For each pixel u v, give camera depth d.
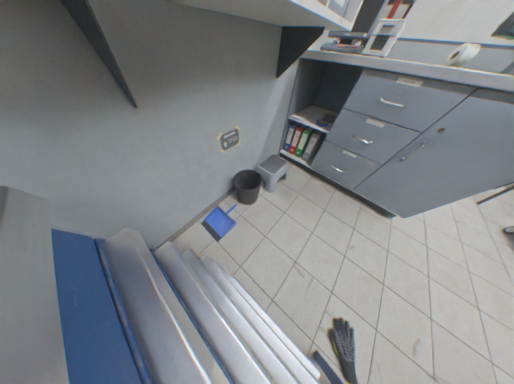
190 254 0.325
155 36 0.299
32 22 0.190
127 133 0.369
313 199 1.159
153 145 0.444
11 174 0.252
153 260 0.155
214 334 0.171
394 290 0.739
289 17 0.371
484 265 0.843
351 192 1.187
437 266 0.831
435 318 0.658
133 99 0.304
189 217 0.867
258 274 0.774
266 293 0.716
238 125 0.721
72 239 0.120
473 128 0.501
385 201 0.954
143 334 0.103
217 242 0.886
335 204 1.135
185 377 0.090
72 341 0.072
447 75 0.464
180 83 0.398
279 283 0.749
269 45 0.560
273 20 0.434
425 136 0.611
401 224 1.033
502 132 0.462
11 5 0.173
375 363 0.554
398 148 0.713
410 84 0.544
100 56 0.249
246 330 0.242
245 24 0.435
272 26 0.515
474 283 0.770
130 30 0.267
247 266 0.800
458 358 0.565
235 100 0.603
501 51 1.013
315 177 1.345
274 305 0.682
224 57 0.450
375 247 0.903
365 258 0.853
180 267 0.221
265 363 0.215
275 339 0.332
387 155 0.770
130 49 0.282
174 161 0.546
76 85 0.255
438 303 0.701
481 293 0.736
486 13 0.963
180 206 0.737
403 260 0.851
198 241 0.881
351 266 0.819
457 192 0.651
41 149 0.265
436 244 0.932
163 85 0.369
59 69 0.230
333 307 0.683
